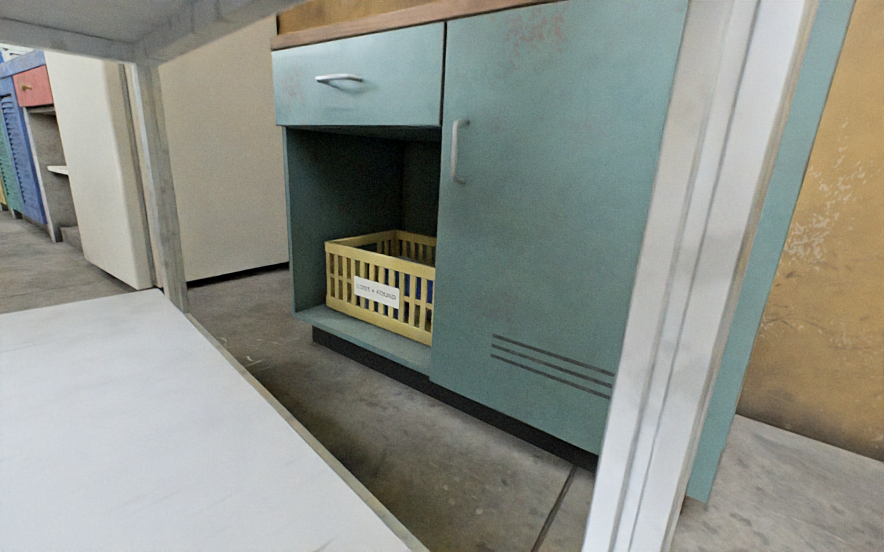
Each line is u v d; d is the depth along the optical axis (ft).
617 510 0.721
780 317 2.761
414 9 2.210
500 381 2.343
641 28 1.606
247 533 1.014
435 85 2.214
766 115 0.493
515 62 1.929
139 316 2.231
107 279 5.152
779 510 2.171
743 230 0.527
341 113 2.680
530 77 1.901
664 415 0.636
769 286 1.527
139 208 4.324
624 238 1.796
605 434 0.714
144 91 2.678
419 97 2.291
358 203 3.957
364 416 2.752
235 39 4.787
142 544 0.971
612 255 1.840
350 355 3.494
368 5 4.303
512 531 1.958
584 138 1.813
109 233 4.639
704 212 0.573
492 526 1.979
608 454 0.714
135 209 4.293
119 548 0.959
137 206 4.303
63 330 2.020
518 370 2.256
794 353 2.755
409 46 2.264
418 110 2.312
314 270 3.667
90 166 4.574
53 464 1.193
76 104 4.444
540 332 2.130
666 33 1.562
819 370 2.694
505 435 2.642
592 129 1.786
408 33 2.251
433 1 3.842
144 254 4.445
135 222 4.316
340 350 3.565
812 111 1.366
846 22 1.282
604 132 1.759
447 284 2.434
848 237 2.489
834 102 2.412
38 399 1.482
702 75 0.531
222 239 5.131
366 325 3.399
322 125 2.816
